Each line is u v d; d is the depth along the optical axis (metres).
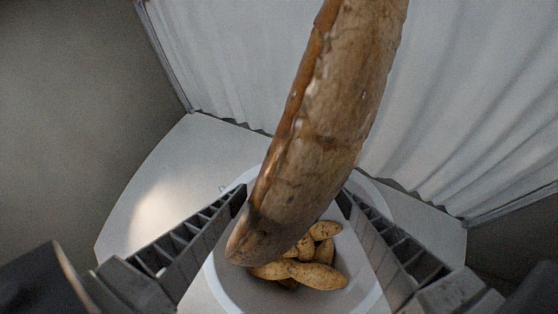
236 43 0.374
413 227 0.345
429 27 0.100
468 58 0.080
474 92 0.101
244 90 0.522
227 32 0.344
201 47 0.449
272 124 0.603
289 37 0.281
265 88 0.473
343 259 0.269
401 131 0.296
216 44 0.412
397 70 0.212
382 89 0.064
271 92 0.481
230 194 0.095
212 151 0.649
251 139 0.655
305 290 0.251
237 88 0.523
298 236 0.106
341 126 0.067
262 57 0.382
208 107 0.778
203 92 0.664
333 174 0.081
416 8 0.095
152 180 0.608
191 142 0.703
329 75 0.056
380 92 0.064
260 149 0.619
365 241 0.054
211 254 0.189
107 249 0.399
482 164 0.145
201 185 0.561
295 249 0.279
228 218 0.083
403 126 0.283
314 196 0.085
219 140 0.679
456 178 0.231
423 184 0.368
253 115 0.619
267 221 0.088
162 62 0.550
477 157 0.149
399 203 0.407
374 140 0.391
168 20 0.363
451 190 0.271
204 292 0.335
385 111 0.304
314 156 0.071
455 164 0.225
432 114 0.216
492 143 0.100
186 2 0.285
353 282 0.185
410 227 0.349
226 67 0.490
